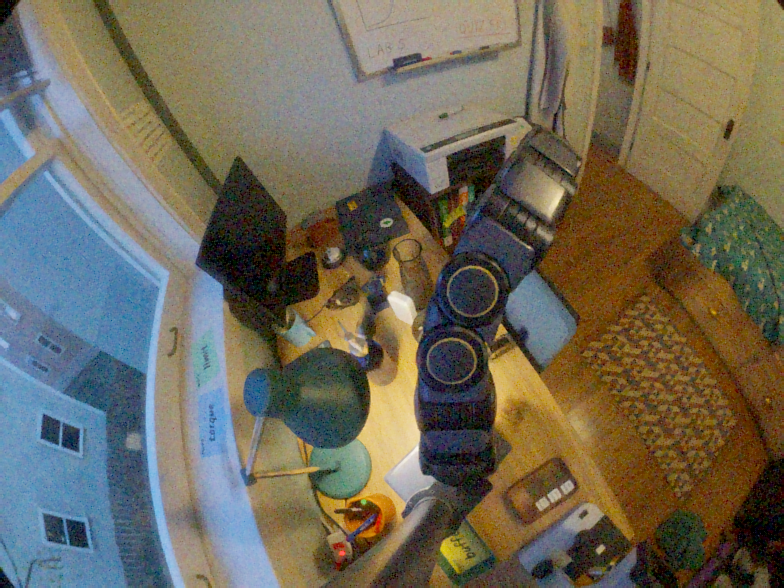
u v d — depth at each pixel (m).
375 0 0.568
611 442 0.965
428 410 0.225
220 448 0.380
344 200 1.070
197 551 0.260
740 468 0.531
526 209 0.192
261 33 0.536
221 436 0.393
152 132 0.514
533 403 0.550
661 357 1.069
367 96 0.847
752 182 0.743
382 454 0.568
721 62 0.454
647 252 1.413
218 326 0.533
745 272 0.643
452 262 0.197
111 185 0.394
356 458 0.555
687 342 1.044
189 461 0.374
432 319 0.211
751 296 0.620
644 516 0.702
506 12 0.689
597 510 0.361
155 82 0.475
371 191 1.060
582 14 0.712
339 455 0.564
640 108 1.361
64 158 0.254
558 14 0.623
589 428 1.037
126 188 0.423
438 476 0.309
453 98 0.966
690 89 0.829
